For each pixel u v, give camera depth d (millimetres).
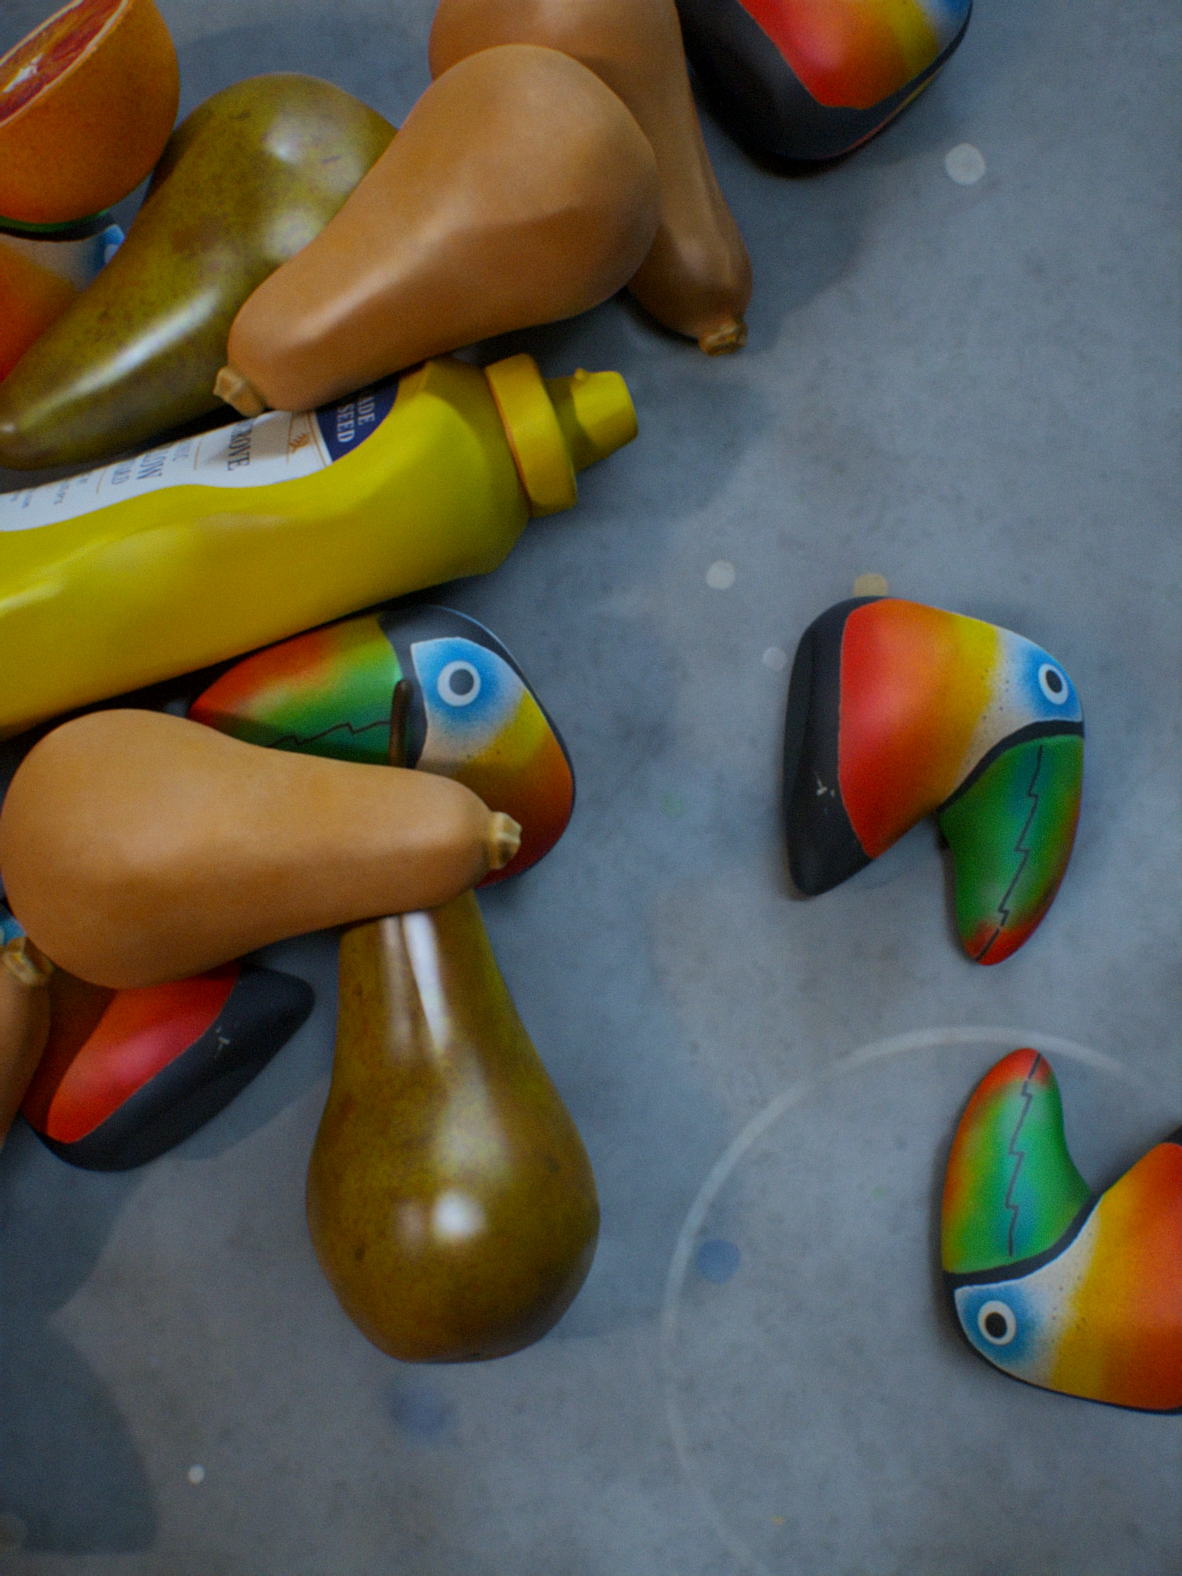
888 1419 642
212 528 592
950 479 683
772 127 666
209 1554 638
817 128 659
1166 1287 596
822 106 654
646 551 680
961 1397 643
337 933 664
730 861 666
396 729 601
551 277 606
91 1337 647
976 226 695
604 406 629
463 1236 576
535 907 665
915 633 626
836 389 687
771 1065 657
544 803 626
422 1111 587
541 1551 638
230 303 627
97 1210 653
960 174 697
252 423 626
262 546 591
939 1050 658
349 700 605
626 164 603
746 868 666
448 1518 639
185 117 644
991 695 626
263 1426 643
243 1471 641
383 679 603
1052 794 637
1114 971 661
